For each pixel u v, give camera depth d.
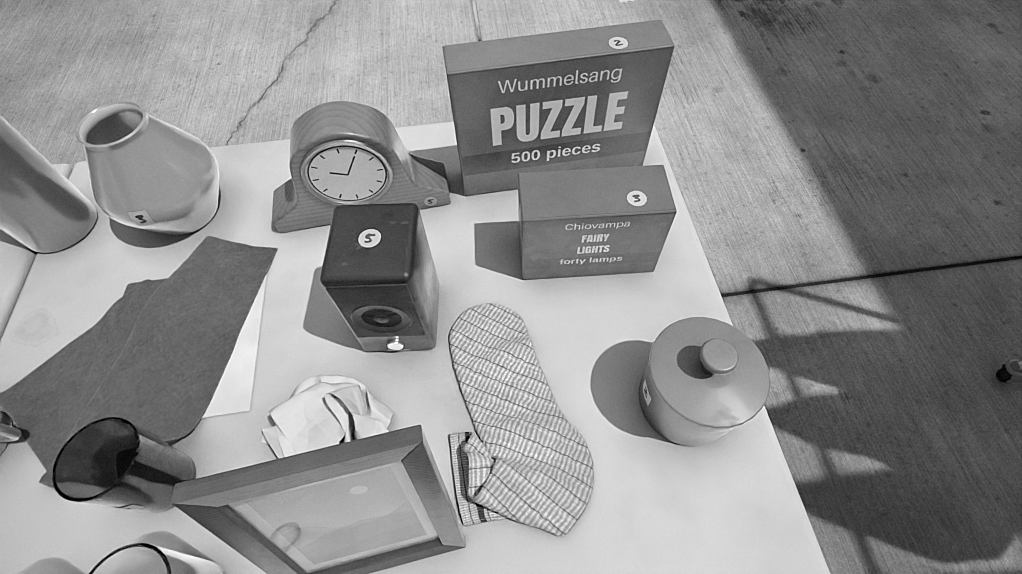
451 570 0.494
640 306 0.639
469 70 0.566
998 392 1.335
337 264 0.485
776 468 0.537
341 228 0.507
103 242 0.704
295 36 2.177
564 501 0.510
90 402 0.570
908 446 1.269
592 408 0.573
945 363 1.378
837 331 1.431
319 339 0.623
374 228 0.506
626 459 0.545
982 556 1.144
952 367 1.372
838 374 1.367
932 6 2.209
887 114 1.872
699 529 0.509
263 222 0.717
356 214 0.516
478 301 0.646
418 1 2.295
